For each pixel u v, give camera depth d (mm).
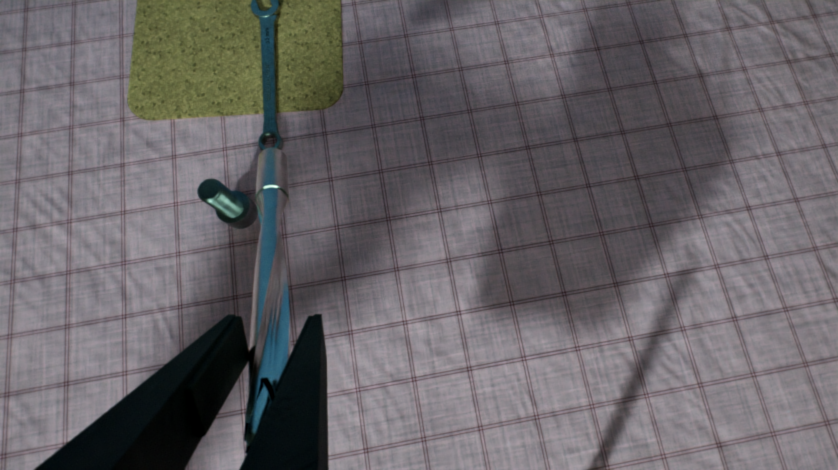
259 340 146
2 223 414
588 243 417
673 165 437
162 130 439
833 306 406
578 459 372
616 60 466
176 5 472
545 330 397
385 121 445
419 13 476
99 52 460
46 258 407
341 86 451
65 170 428
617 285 408
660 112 451
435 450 372
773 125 450
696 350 394
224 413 377
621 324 399
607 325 399
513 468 369
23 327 392
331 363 388
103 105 445
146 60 455
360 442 372
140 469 96
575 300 404
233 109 443
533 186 430
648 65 465
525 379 387
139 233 414
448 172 432
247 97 447
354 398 381
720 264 414
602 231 420
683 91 458
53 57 457
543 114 449
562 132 445
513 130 444
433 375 386
